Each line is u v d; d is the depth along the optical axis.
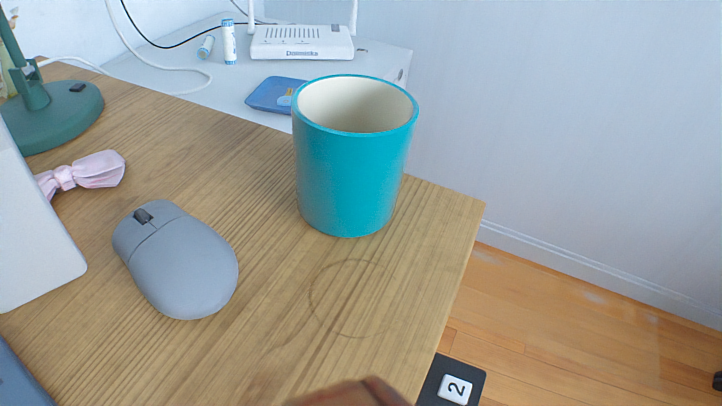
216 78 0.610
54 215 0.193
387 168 0.240
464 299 1.111
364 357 0.218
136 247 0.216
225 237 0.272
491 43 0.874
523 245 1.216
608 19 0.720
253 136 0.365
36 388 0.154
